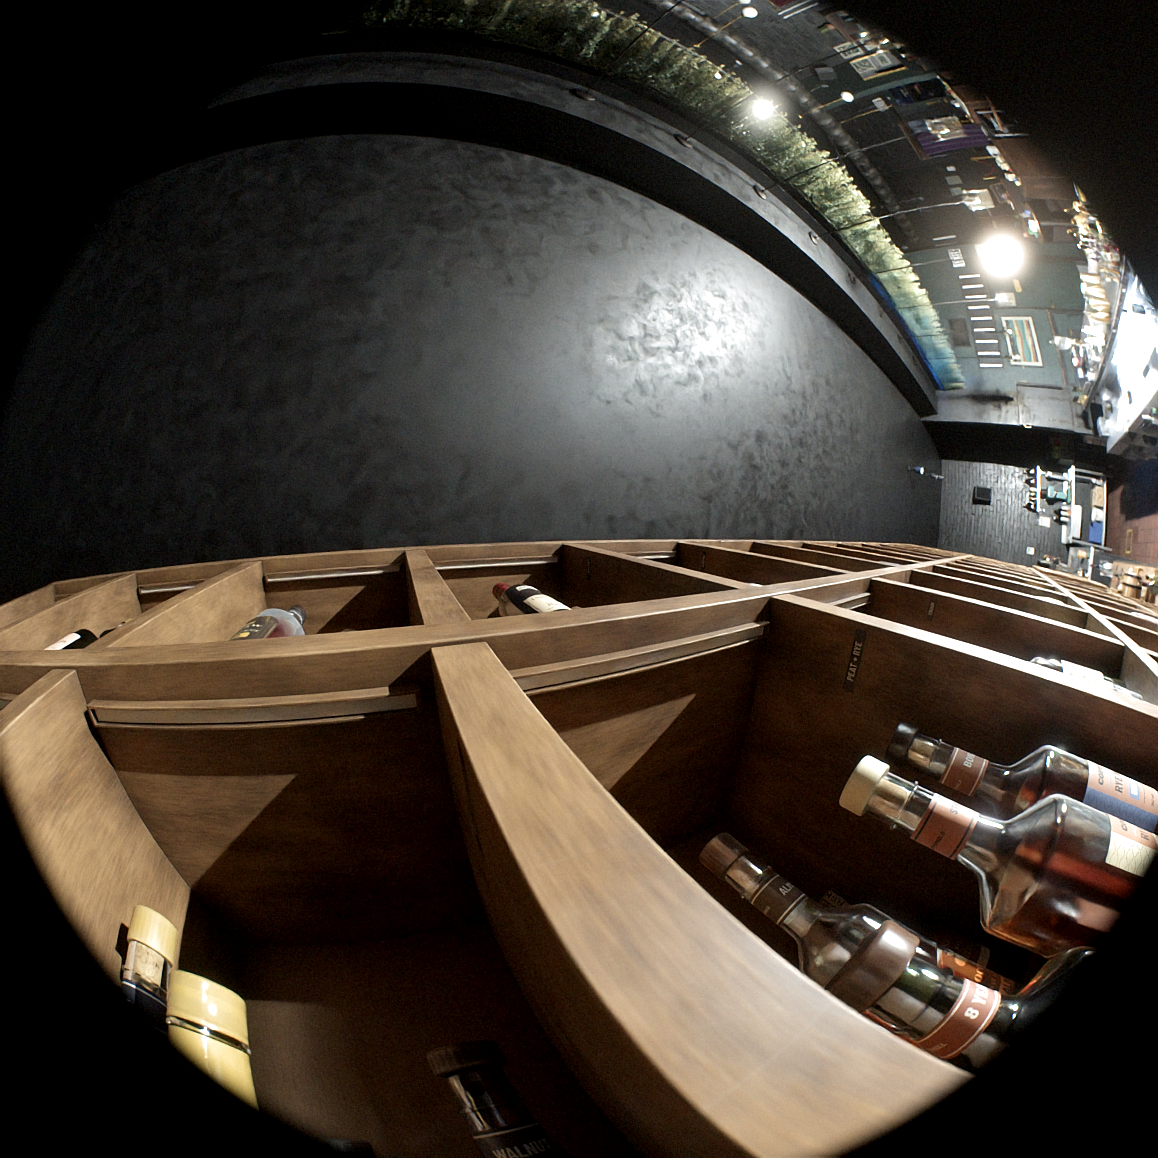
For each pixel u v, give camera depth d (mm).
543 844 88
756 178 1238
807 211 1407
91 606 230
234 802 160
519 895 85
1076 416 1558
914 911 187
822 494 2405
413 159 765
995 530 4026
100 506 508
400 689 213
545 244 1163
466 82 493
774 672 388
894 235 3390
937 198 2544
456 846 259
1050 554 3036
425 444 1160
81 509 442
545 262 1187
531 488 1381
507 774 117
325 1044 85
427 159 793
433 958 229
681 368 1605
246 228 545
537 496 1399
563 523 1472
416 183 825
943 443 4716
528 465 1357
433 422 1156
